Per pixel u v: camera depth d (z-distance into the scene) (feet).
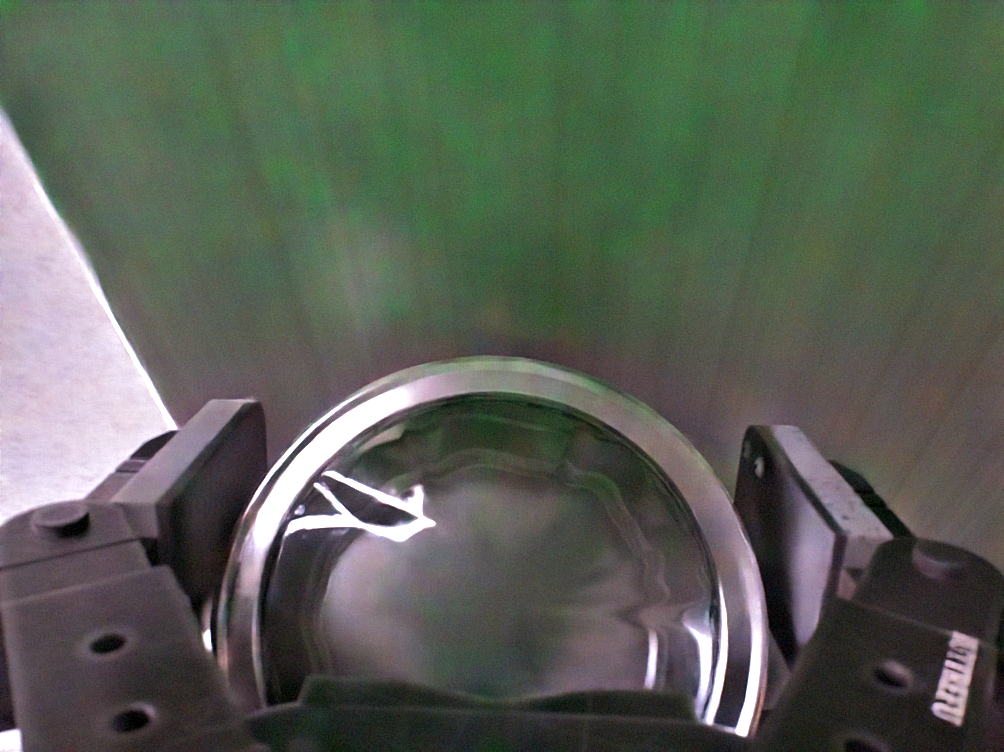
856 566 0.314
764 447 0.395
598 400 0.392
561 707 0.220
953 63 0.343
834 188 0.389
